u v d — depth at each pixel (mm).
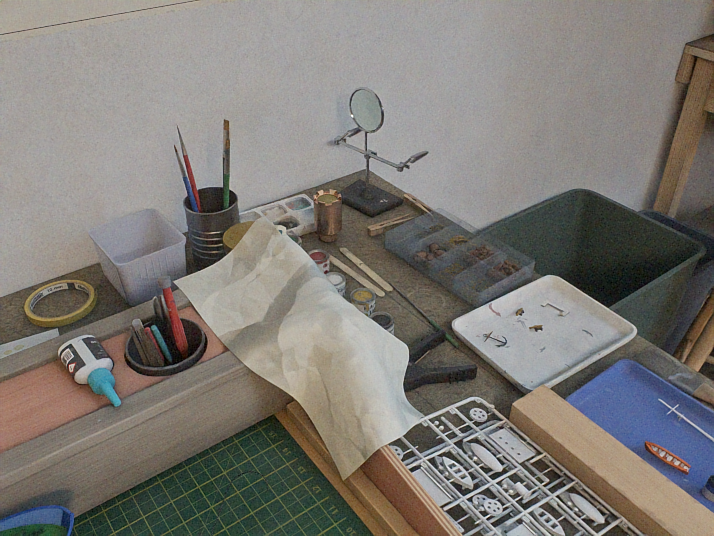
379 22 1017
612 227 1495
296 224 961
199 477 605
